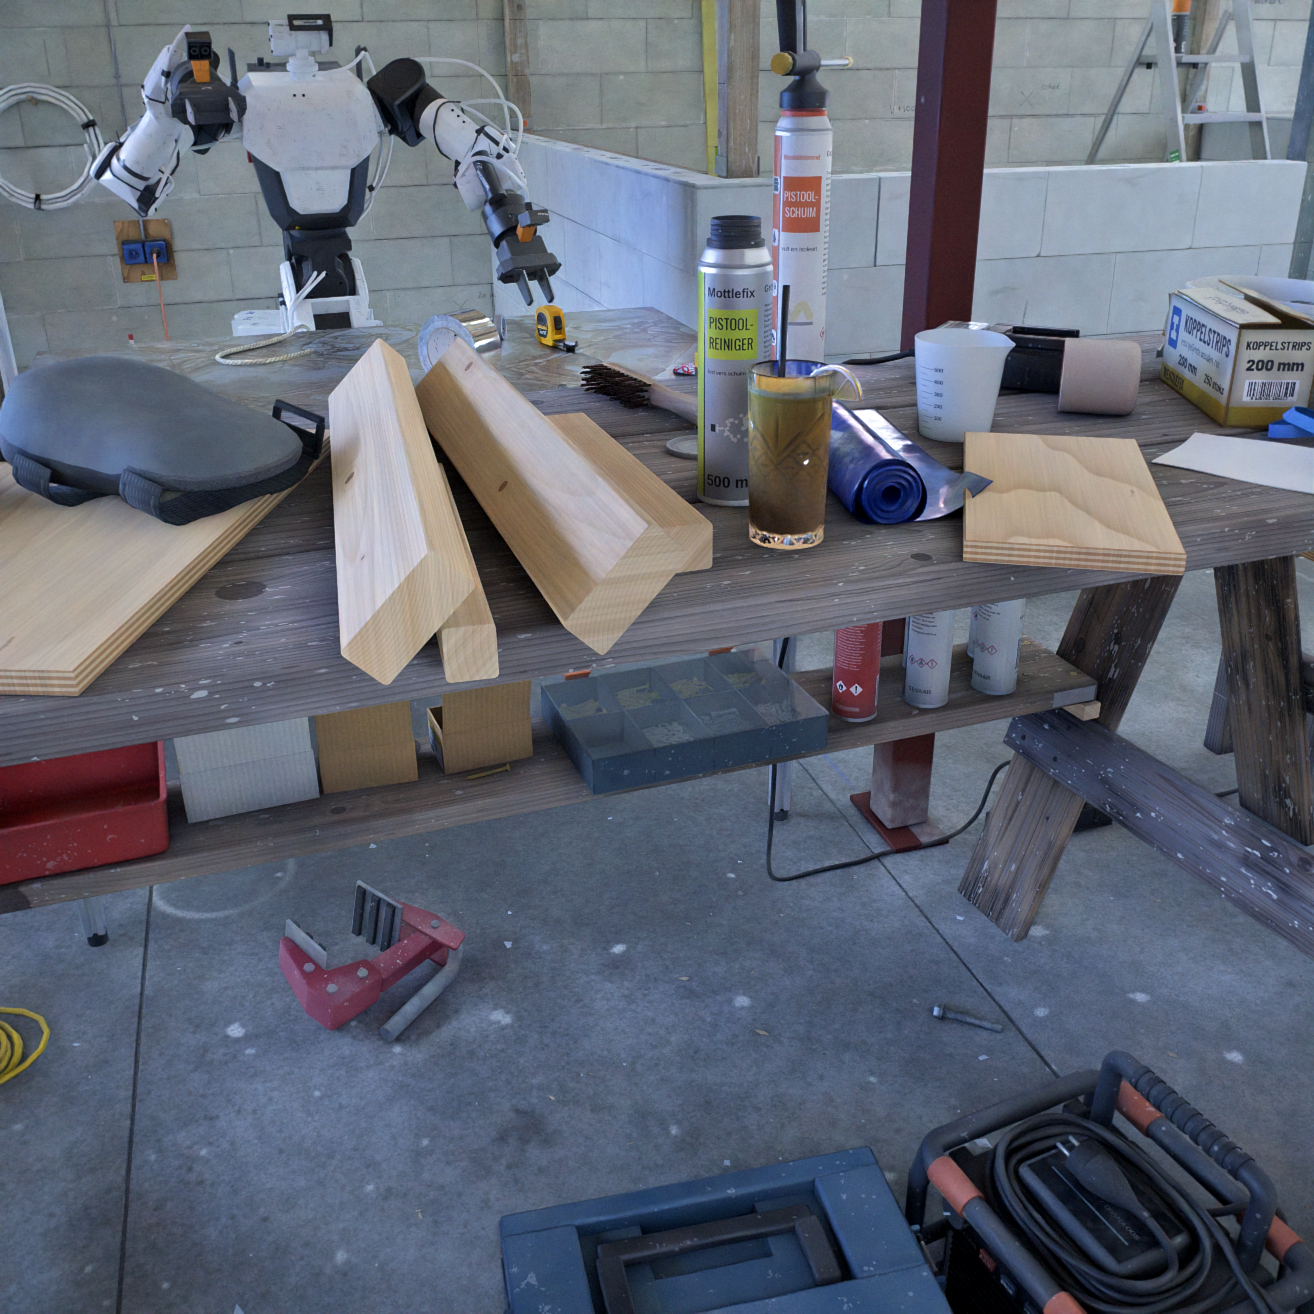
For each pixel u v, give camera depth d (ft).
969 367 4.181
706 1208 4.301
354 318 9.223
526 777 5.476
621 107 17.186
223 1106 5.615
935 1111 5.538
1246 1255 3.871
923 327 6.282
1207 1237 3.860
